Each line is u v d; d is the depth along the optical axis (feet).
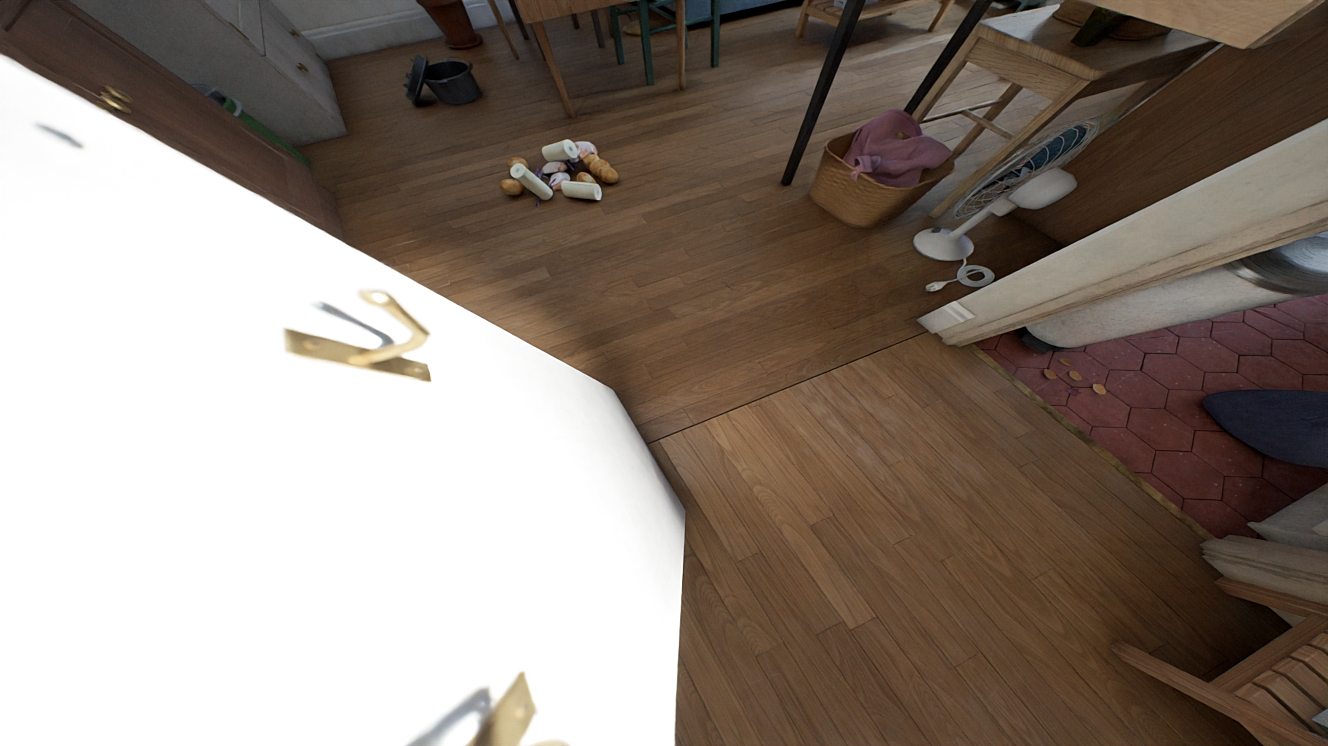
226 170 2.658
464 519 0.470
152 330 0.285
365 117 4.894
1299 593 1.773
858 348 2.843
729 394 2.700
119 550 0.206
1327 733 1.422
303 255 0.500
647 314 3.093
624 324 3.053
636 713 0.549
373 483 0.381
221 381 0.308
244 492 0.275
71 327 0.244
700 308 3.098
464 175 4.164
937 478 2.352
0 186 0.256
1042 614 1.988
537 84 5.133
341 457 0.366
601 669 0.538
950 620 1.992
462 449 0.559
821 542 2.206
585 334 3.019
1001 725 1.783
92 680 0.175
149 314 0.290
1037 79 2.360
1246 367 2.631
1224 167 2.290
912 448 2.451
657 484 1.959
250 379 0.331
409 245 3.635
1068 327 2.483
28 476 0.194
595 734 0.448
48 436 0.208
